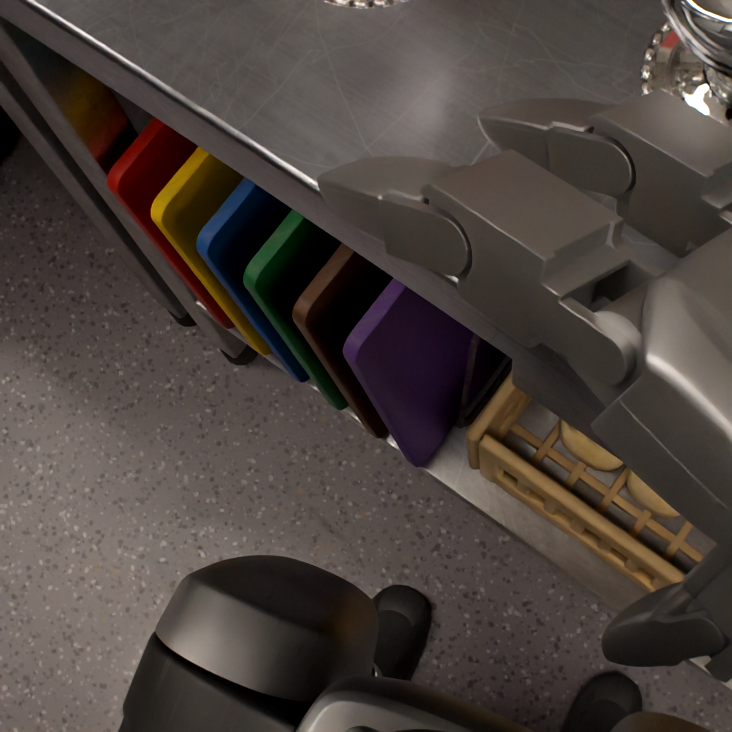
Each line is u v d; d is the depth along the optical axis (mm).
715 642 281
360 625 614
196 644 540
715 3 258
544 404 520
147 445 1312
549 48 390
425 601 1213
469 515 1249
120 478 1305
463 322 402
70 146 819
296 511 1272
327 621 571
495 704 1191
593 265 245
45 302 1376
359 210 279
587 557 987
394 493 1265
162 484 1298
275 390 1313
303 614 562
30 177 1426
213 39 407
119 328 1355
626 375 231
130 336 1351
